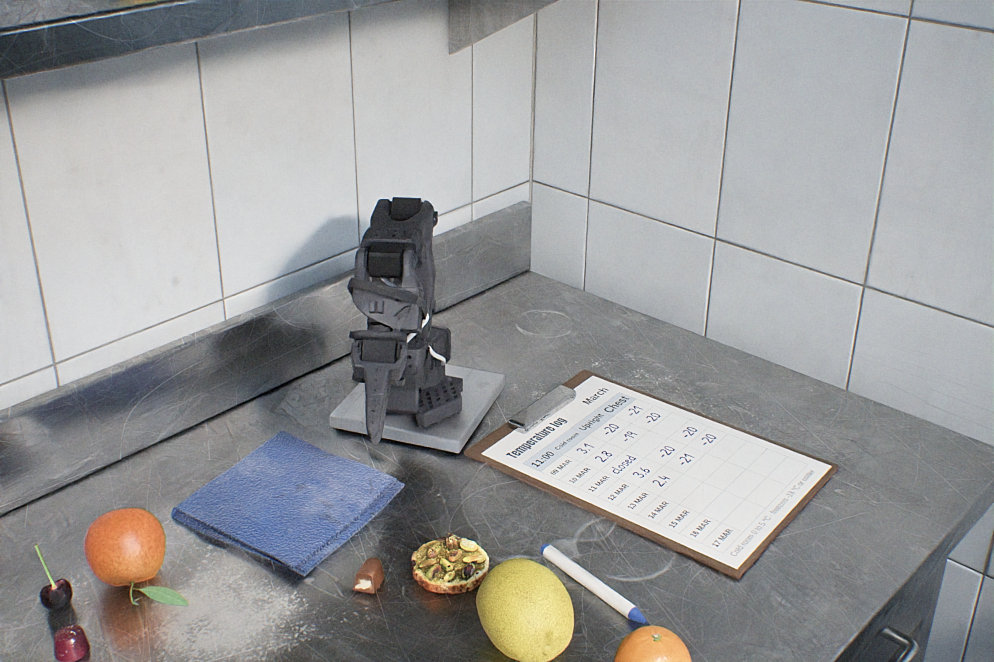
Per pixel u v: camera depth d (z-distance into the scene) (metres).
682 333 1.459
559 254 1.621
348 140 1.328
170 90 1.131
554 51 1.507
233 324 1.246
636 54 1.422
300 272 1.336
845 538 1.091
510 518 1.111
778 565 1.054
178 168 1.166
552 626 0.898
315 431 1.243
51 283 1.098
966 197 1.203
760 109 1.331
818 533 1.097
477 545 1.051
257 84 1.207
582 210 1.565
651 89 1.424
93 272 1.129
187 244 1.203
